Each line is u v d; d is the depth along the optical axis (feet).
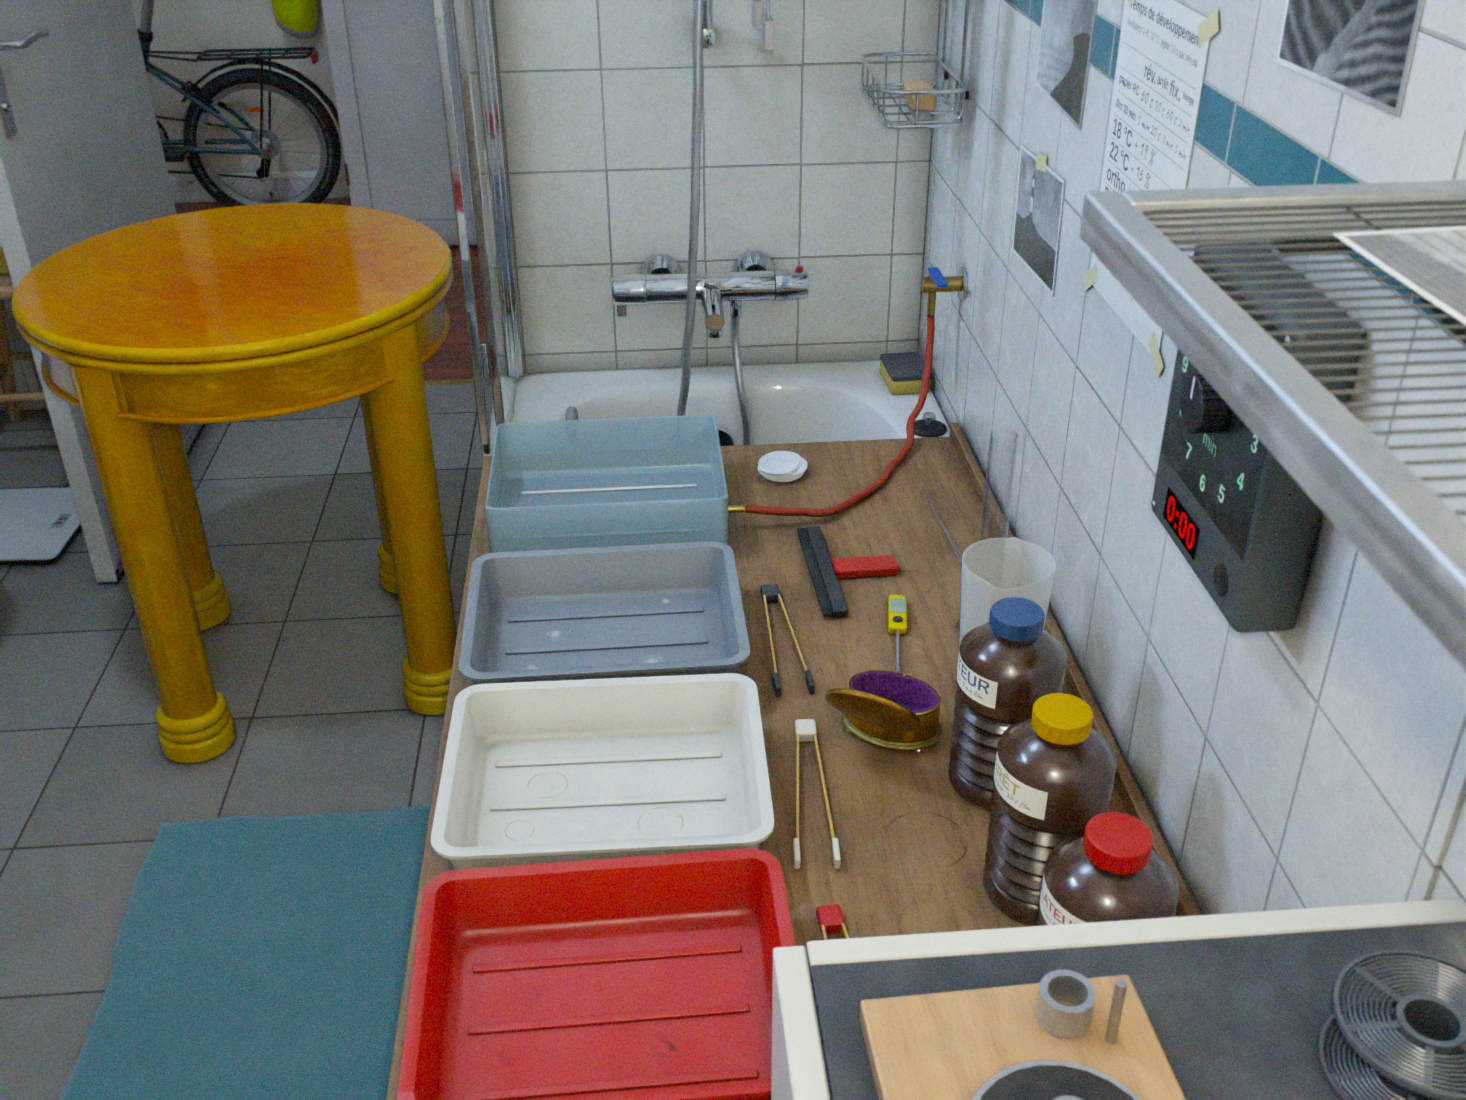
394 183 14.526
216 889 6.877
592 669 4.841
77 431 8.722
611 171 7.101
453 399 11.705
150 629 7.317
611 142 7.026
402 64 13.932
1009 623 4.244
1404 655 2.929
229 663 8.521
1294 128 3.300
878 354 7.735
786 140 7.092
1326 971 2.626
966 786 4.537
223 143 15.232
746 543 5.948
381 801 7.446
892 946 2.685
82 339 6.512
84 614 8.987
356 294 6.981
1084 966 2.640
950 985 2.603
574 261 7.325
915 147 7.163
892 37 6.875
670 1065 3.668
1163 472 3.781
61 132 8.691
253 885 6.898
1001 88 5.808
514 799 4.557
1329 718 3.264
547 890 4.030
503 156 6.956
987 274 6.174
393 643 8.690
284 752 7.798
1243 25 3.542
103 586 9.270
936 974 2.626
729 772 4.664
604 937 4.048
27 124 8.198
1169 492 3.739
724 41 6.822
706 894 4.089
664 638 5.330
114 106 9.624
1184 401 3.437
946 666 5.187
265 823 7.254
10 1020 6.226
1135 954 2.664
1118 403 4.584
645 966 3.954
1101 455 4.776
